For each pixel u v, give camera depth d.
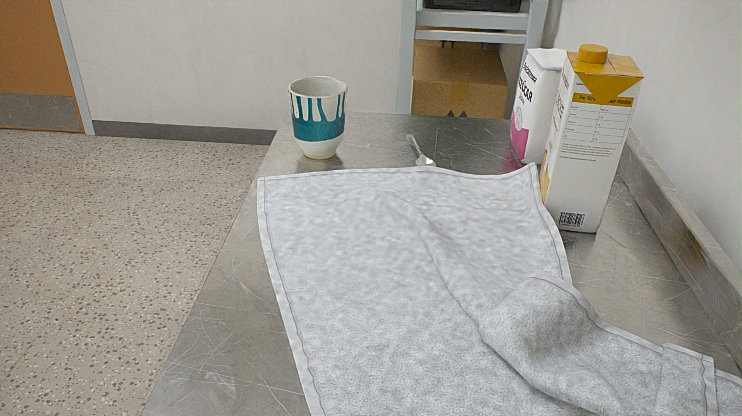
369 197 0.687
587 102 0.585
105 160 2.601
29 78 2.678
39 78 2.675
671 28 0.778
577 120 0.597
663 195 0.657
